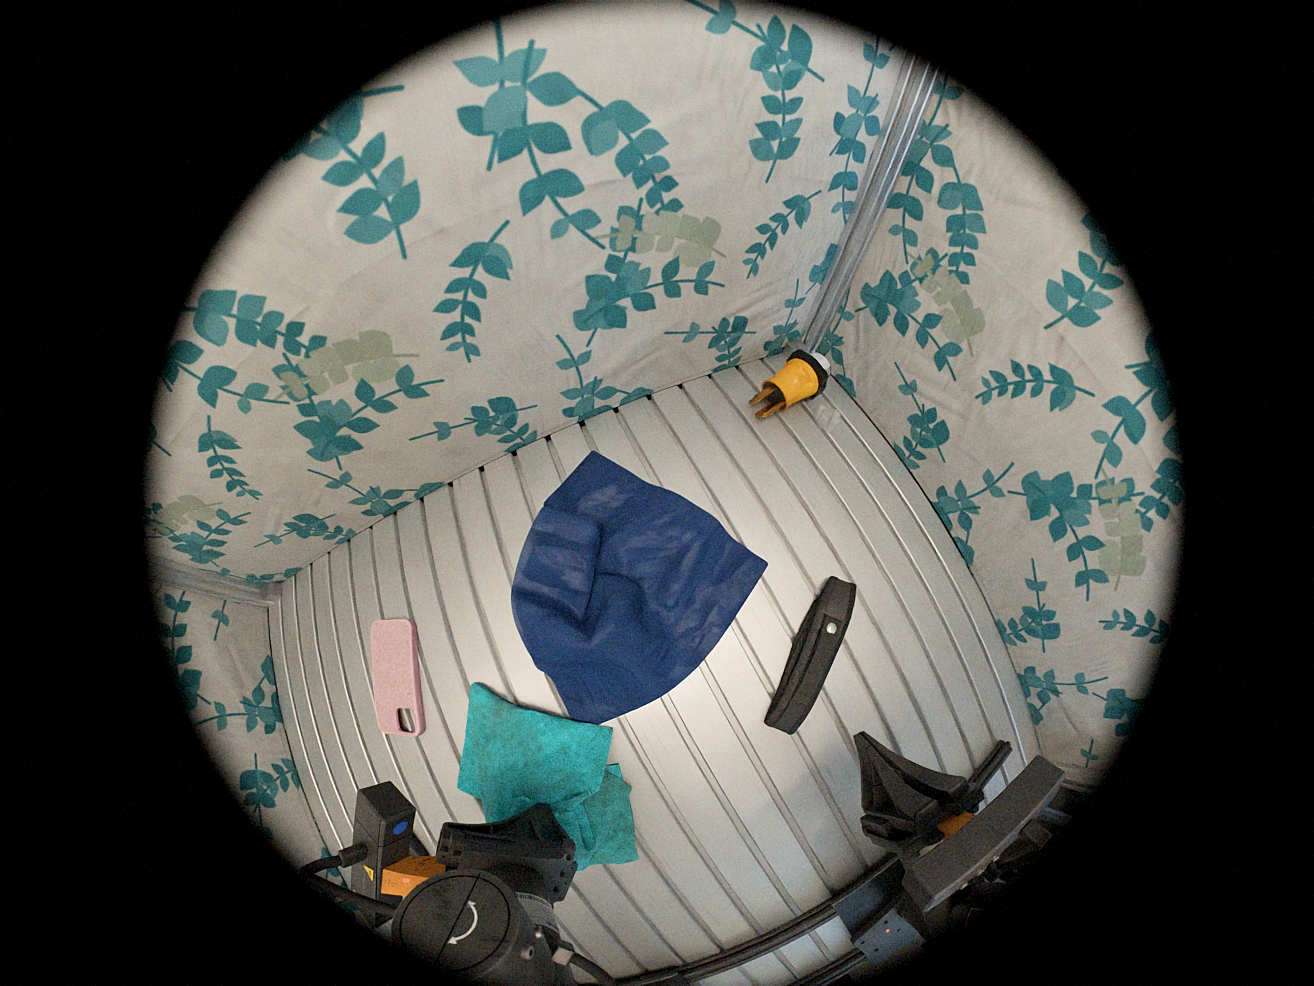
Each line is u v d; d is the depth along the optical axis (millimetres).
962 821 99
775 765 270
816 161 193
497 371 290
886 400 401
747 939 169
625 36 71
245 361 114
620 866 220
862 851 214
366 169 83
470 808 236
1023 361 194
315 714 250
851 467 414
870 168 201
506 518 373
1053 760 199
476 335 242
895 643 318
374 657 285
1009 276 163
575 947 161
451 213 142
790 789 257
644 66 94
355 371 195
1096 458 148
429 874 88
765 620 333
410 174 103
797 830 243
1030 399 202
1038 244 119
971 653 305
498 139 112
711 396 449
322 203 81
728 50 89
